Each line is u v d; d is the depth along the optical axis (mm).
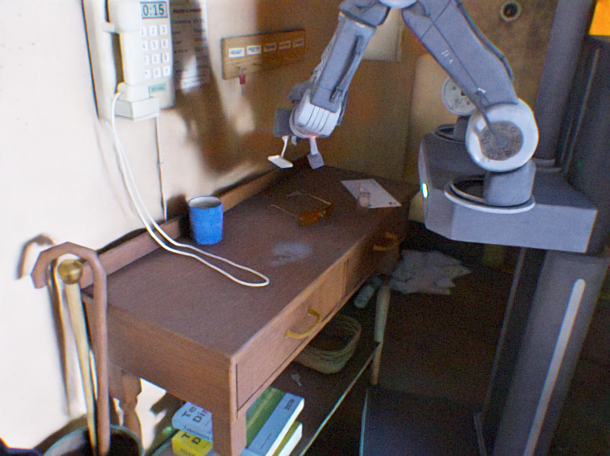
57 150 968
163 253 1182
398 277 2631
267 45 1436
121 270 1109
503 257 2745
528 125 778
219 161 1403
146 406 1384
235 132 1434
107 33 953
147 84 1065
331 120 901
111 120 1015
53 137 954
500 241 889
